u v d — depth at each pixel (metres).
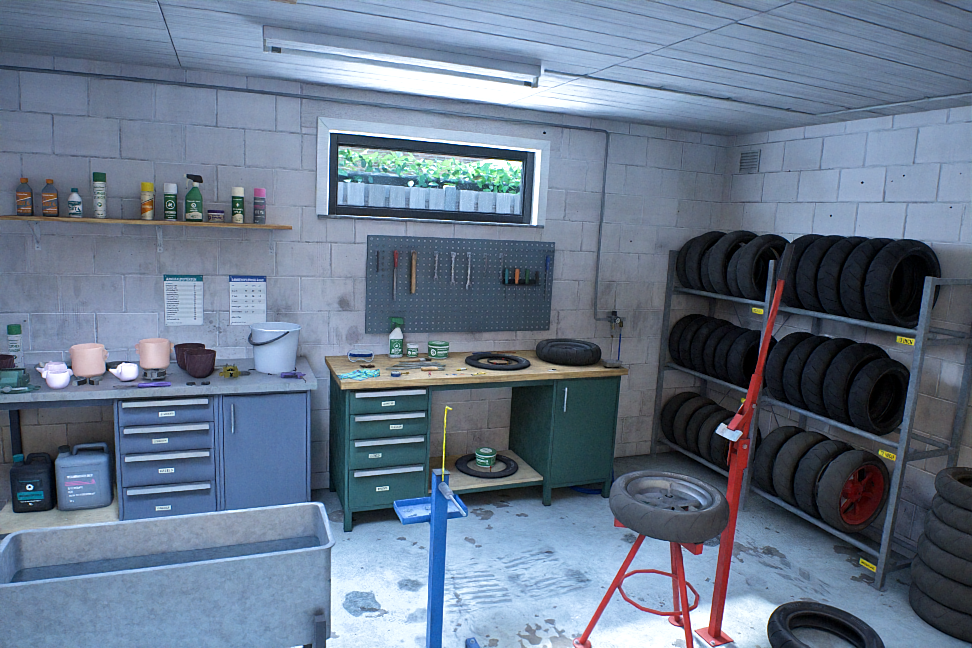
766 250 4.226
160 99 3.388
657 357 4.905
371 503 3.561
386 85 3.618
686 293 4.840
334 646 2.582
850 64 2.604
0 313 3.274
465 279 4.191
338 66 3.197
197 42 2.818
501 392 4.451
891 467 3.617
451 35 2.554
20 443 3.357
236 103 3.532
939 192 3.344
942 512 2.862
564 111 4.159
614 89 3.406
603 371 3.957
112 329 3.485
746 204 4.661
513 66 2.924
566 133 4.313
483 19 2.325
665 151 4.629
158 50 2.987
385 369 3.685
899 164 3.556
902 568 3.229
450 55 2.808
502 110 4.118
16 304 3.291
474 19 2.331
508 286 4.314
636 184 4.583
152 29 2.626
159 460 3.134
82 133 3.278
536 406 4.097
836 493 3.423
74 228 3.337
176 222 3.303
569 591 3.074
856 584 3.228
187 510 3.223
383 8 2.256
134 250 3.462
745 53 2.560
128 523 1.921
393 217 4.031
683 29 2.304
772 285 3.854
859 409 3.310
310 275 3.840
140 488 3.103
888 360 3.346
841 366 3.413
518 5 2.156
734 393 4.796
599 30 2.384
